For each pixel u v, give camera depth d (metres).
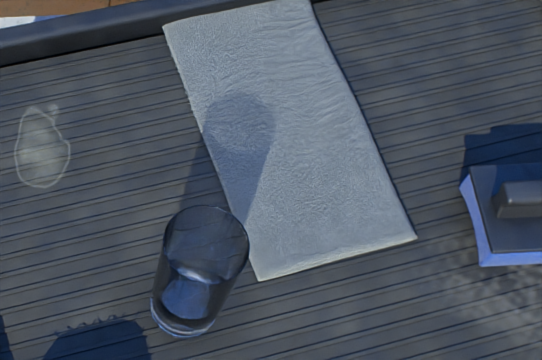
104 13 1.038
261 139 1.010
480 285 0.963
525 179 0.971
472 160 1.021
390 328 0.939
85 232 0.963
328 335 0.934
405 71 1.062
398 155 1.019
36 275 0.941
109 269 0.947
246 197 0.982
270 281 0.952
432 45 1.076
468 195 0.983
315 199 0.985
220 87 1.032
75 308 0.930
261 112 1.023
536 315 0.955
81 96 1.025
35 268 0.943
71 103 1.021
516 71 1.069
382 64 1.064
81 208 0.973
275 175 0.994
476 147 1.028
